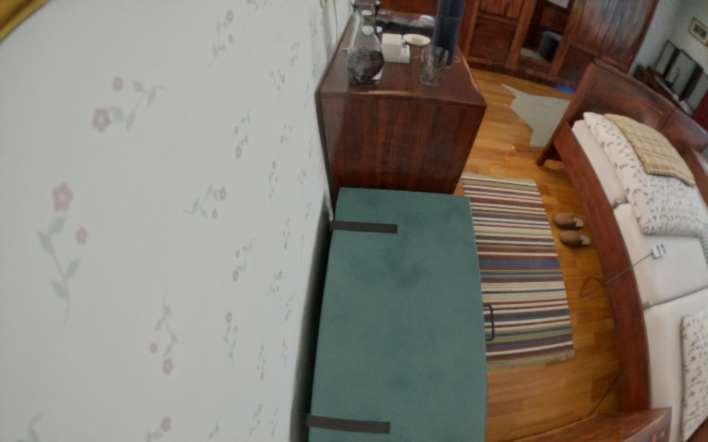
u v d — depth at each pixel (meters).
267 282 0.444
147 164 0.161
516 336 1.085
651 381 0.530
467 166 1.663
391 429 0.514
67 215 0.086
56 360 0.058
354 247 0.783
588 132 1.189
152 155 0.166
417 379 0.586
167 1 0.126
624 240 0.890
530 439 0.695
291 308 0.588
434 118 0.691
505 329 1.106
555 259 1.304
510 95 2.233
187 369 0.203
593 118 1.134
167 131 0.180
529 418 0.862
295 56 0.471
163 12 0.128
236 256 0.331
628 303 0.790
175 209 0.204
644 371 0.576
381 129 0.738
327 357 0.612
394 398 0.559
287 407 0.519
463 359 0.612
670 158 0.847
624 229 0.905
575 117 1.315
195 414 0.196
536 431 0.819
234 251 0.325
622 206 0.937
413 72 0.711
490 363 1.023
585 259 1.308
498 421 0.873
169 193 0.193
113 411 0.092
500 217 1.449
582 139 1.229
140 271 0.157
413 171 0.877
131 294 0.144
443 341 0.639
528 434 0.817
